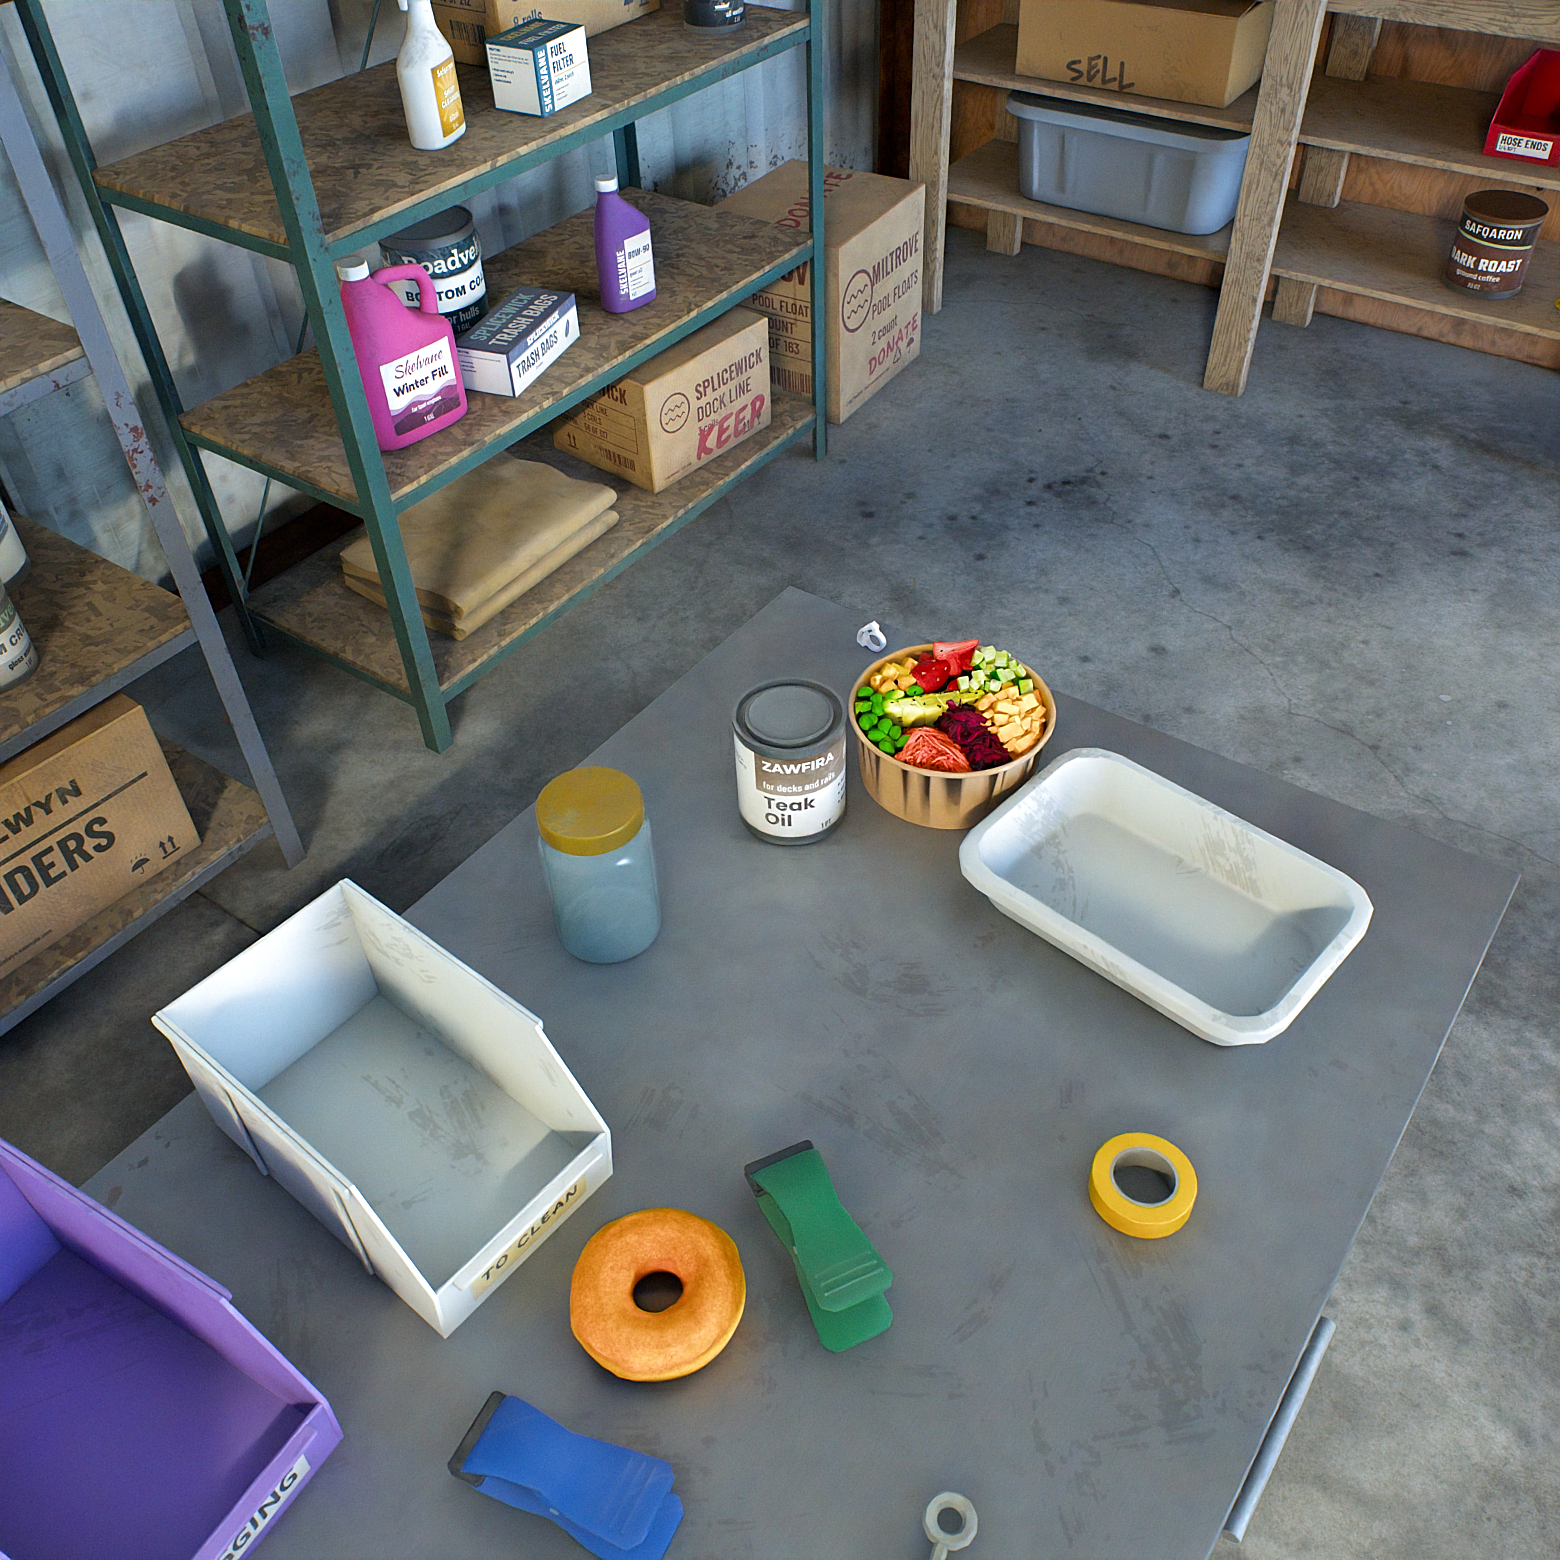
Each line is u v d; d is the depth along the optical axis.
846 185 3.206
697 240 2.811
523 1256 0.855
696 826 1.128
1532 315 2.894
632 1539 0.696
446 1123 0.928
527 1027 0.847
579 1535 0.735
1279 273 3.100
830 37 3.776
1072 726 1.201
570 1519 0.712
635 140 2.957
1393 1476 1.546
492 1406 0.768
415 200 1.972
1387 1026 0.966
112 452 2.541
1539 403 3.224
